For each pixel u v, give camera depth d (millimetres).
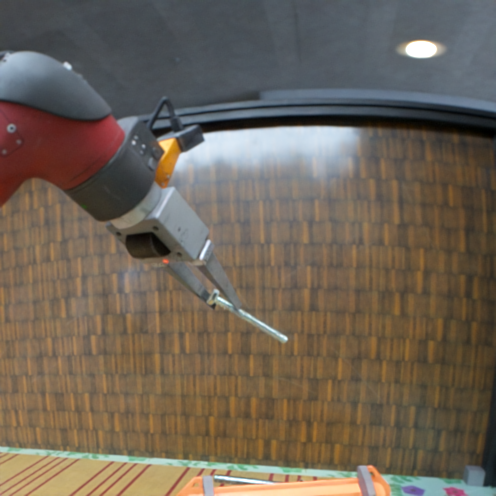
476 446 860
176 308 983
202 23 1904
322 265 855
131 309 1015
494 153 643
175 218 410
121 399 1097
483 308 768
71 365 1110
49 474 1037
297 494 444
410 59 2004
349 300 861
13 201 1012
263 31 1961
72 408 1149
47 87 270
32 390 1171
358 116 697
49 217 999
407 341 847
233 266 913
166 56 2317
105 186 356
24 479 1011
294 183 813
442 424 874
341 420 947
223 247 906
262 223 863
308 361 930
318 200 811
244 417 1015
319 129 755
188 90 2869
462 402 844
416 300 814
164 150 388
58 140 306
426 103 631
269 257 884
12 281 1086
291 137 779
